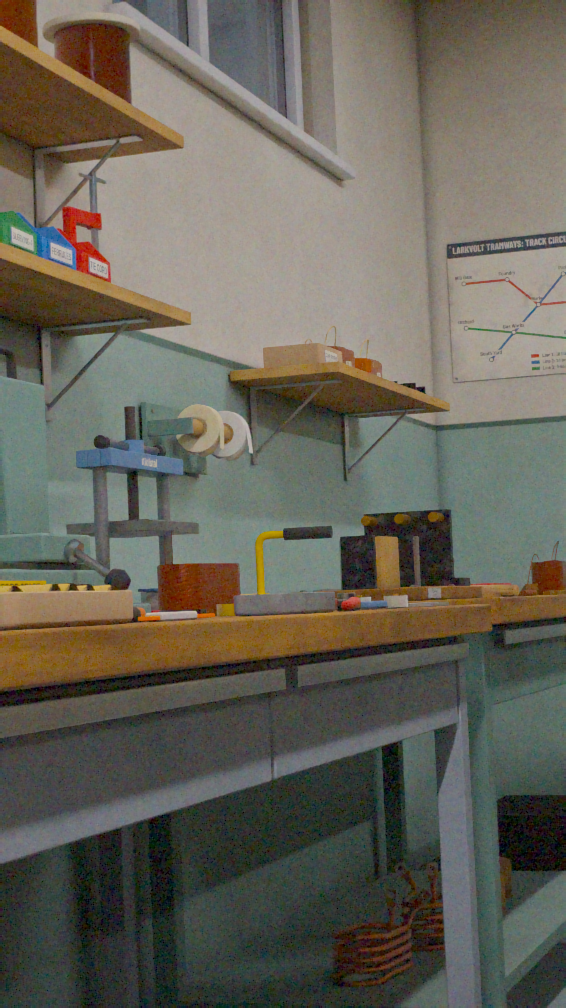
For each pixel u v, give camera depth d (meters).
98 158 3.157
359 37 5.015
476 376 5.524
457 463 5.537
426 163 5.603
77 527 2.863
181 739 1.804
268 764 2.036
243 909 3.785
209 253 3.827
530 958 3.521
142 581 3.396
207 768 1.864
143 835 3.331
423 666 2.688
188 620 1.781
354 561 3.223
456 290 5.554
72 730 1.576
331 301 4.623
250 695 1.995
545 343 5.459
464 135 5.568
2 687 1.373
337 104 4.777
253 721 1.999
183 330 3.663
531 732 5.433
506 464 5.488
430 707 2.712
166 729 1.770
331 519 4.514
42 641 1.440
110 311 2.924
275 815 4.003
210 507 3.745
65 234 2.742
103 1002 3.132
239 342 3.967
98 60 2.963
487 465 5.507
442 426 5.556
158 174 3.588
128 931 3.060
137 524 2.830
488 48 5.554
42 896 2.943
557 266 5.456
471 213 5.552
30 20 2.673
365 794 4.645
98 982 3.118
